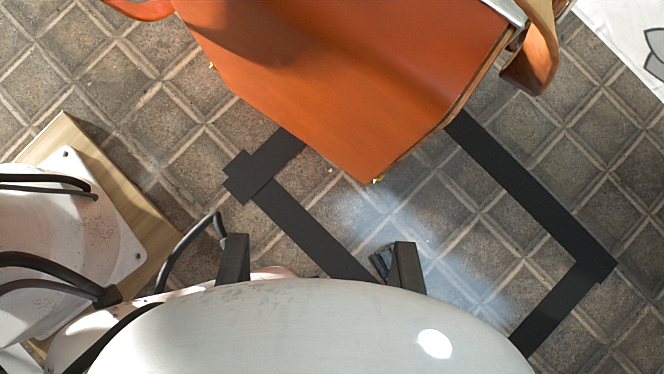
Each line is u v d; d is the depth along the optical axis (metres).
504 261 0.454
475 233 0.456
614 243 0.459
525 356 0.448
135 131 0.454
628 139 0.467
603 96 0.470
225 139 0.456
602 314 0.453
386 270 0.426
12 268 0.309
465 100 0.168
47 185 0.365
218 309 0.066
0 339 0.355
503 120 0.465
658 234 0.461
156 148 0.453
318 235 0.451
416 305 0.069
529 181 0.461
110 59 0.458
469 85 0.168
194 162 0.453
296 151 0.456
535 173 0.462
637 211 0.462
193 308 0.067
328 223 0.452
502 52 0.470
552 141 0.465
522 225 0.457
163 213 0.449
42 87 0.455
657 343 0.453
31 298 0.357
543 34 0.117
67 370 0.203
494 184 0.460
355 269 0.450
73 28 0.460
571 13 0.475
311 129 0.354
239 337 0.060
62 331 0.234
